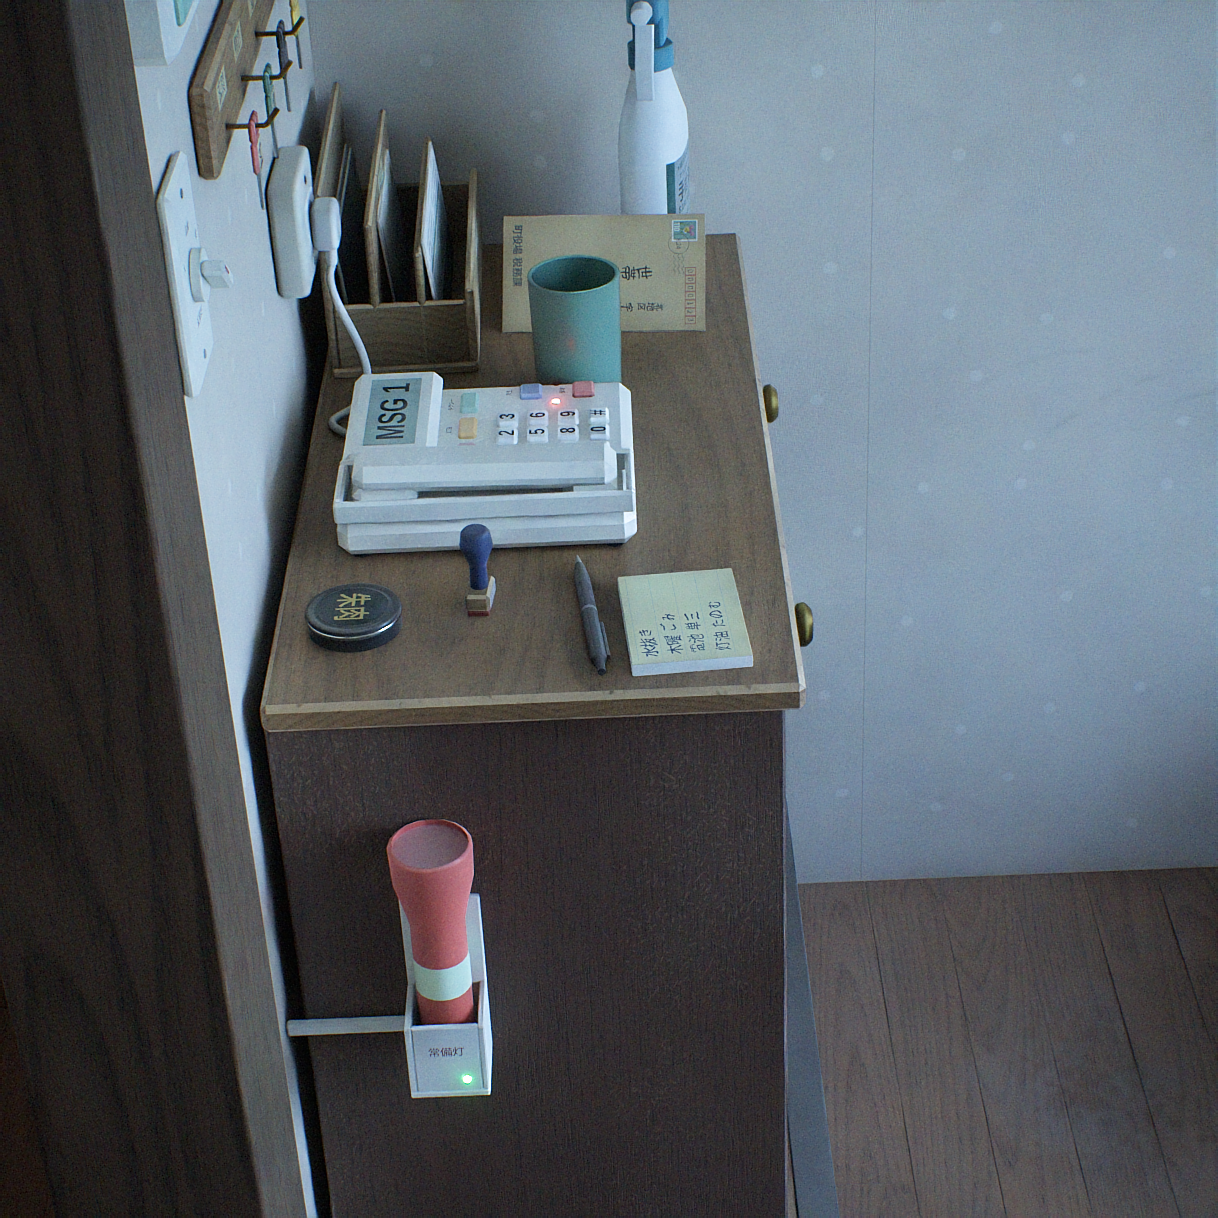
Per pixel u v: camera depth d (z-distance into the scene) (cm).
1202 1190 209.9
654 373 186.3
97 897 127.5
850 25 200.0
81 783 123.6
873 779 240.5
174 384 122.5
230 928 132.1
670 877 158.5
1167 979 232.8
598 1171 172.3
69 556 116.5
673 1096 168.6
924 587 228.8
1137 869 247.0
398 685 151.6
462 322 185.3
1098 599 229.8
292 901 159.0
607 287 177.3
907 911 242.8
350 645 154.5
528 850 157.1
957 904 243.4
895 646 232.2
